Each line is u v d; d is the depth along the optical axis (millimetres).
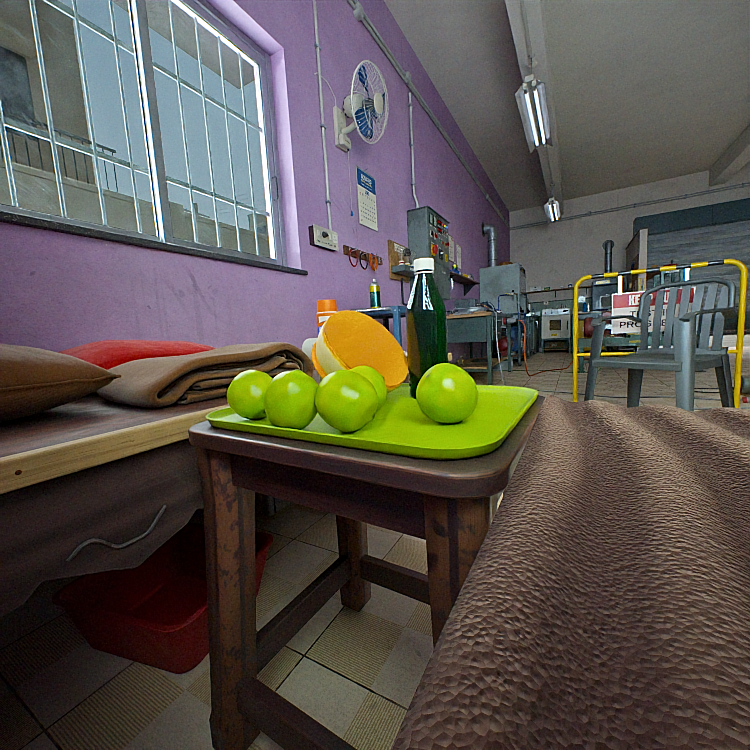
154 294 1330
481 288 5786
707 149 5810
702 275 6792
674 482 133
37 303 1041
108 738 576
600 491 137
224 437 428
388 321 2774
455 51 3461
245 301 1698
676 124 5002
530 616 77
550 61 3665
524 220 8260
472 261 5427
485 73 3783
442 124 4174
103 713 616
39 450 405
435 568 314
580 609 81
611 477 149
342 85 2389
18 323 1006
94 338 1165
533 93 3202
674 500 120
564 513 118
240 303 1672
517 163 5914
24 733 591
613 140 5344
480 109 4399
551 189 6351
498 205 7218
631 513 119
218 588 502
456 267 4341
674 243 6933
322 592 703
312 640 740
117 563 492
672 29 3349
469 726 55
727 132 5304
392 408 512
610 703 61
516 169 6137
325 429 417
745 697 57
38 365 558
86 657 731
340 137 2295
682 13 3179
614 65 3776
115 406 696
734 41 3541
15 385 527
